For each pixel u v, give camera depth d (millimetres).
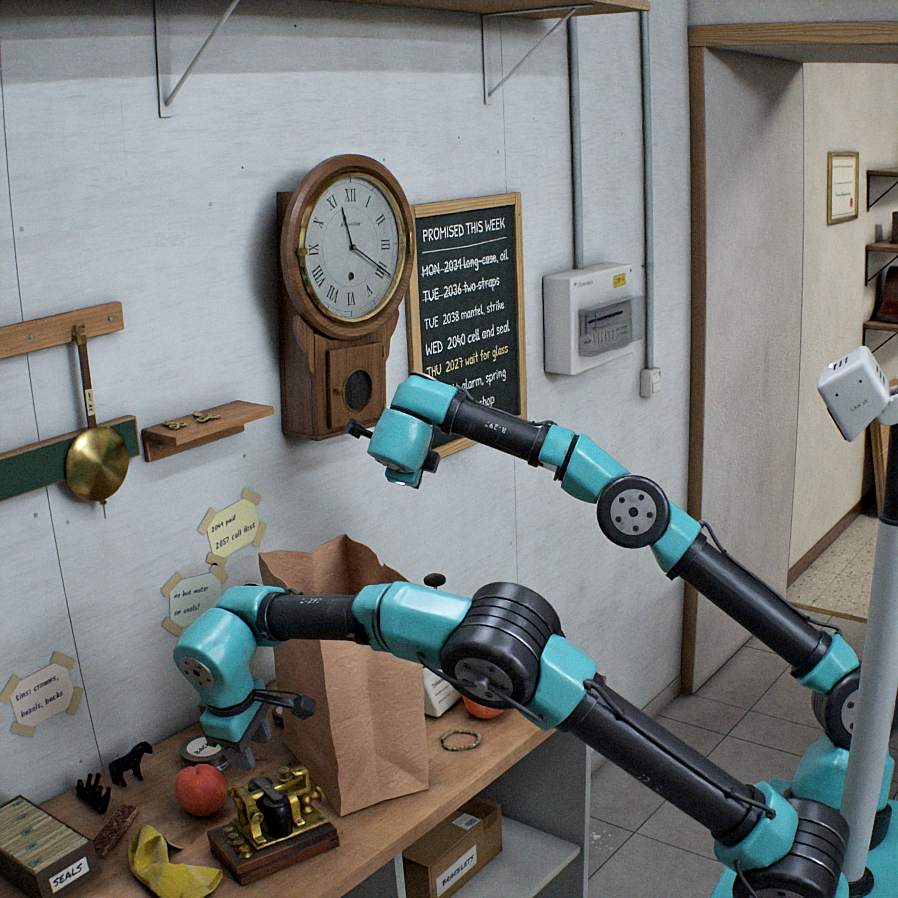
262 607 1299
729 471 3493
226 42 1675
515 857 2062
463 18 2146
